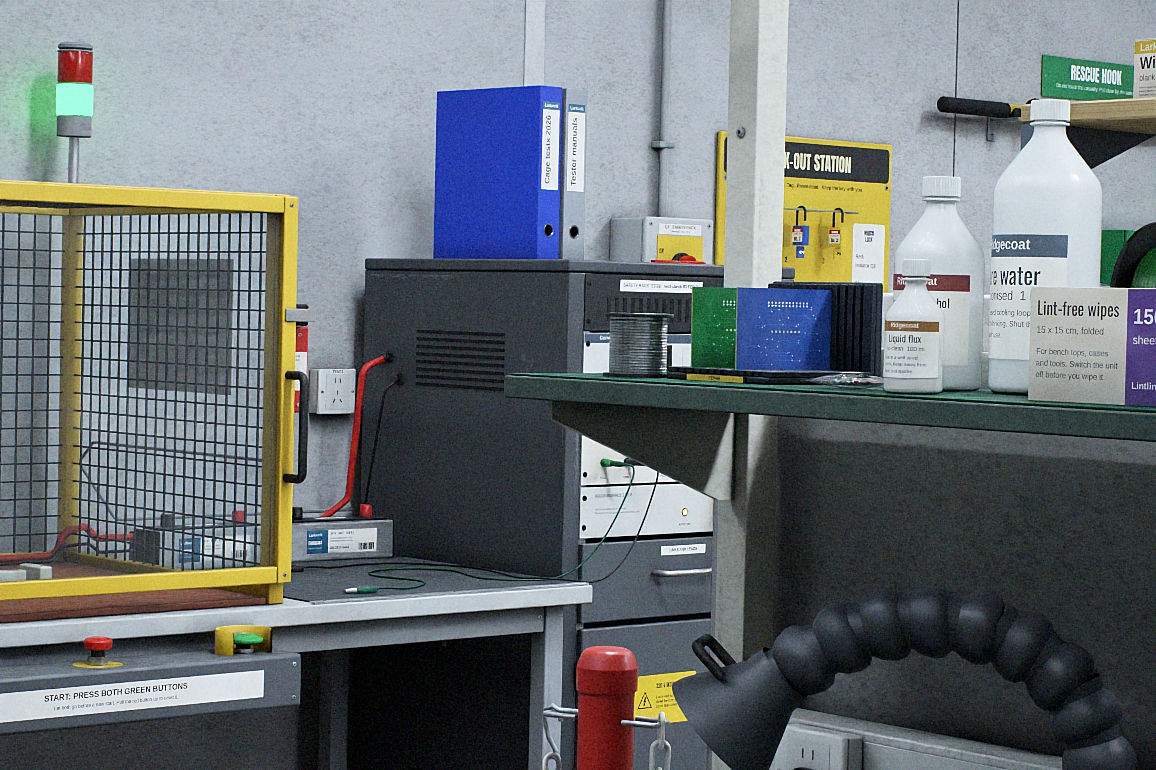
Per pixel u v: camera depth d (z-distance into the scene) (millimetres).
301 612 4092
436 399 4863
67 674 3697
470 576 4545
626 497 4685
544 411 4628
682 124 5639
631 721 2749
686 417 2460
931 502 2403
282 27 4957
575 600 4461
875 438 2455
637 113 5553
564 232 4840
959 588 2378
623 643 4677
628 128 5538
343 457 5091
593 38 5464
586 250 5476
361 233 5097
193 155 4840
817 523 2512
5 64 4582
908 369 2037
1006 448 2336
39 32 4623
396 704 4961
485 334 4751
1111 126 2447
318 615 4113
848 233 5970
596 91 5476
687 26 5637
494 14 5290
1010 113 6238
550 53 5390
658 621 4793
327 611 4124
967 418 1946
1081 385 1924
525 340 4666
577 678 2773
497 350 4725
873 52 6019
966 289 2132
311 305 5027
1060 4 6448
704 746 4819
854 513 2476
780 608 2551
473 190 4905
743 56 2493
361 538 4805
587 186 5470
